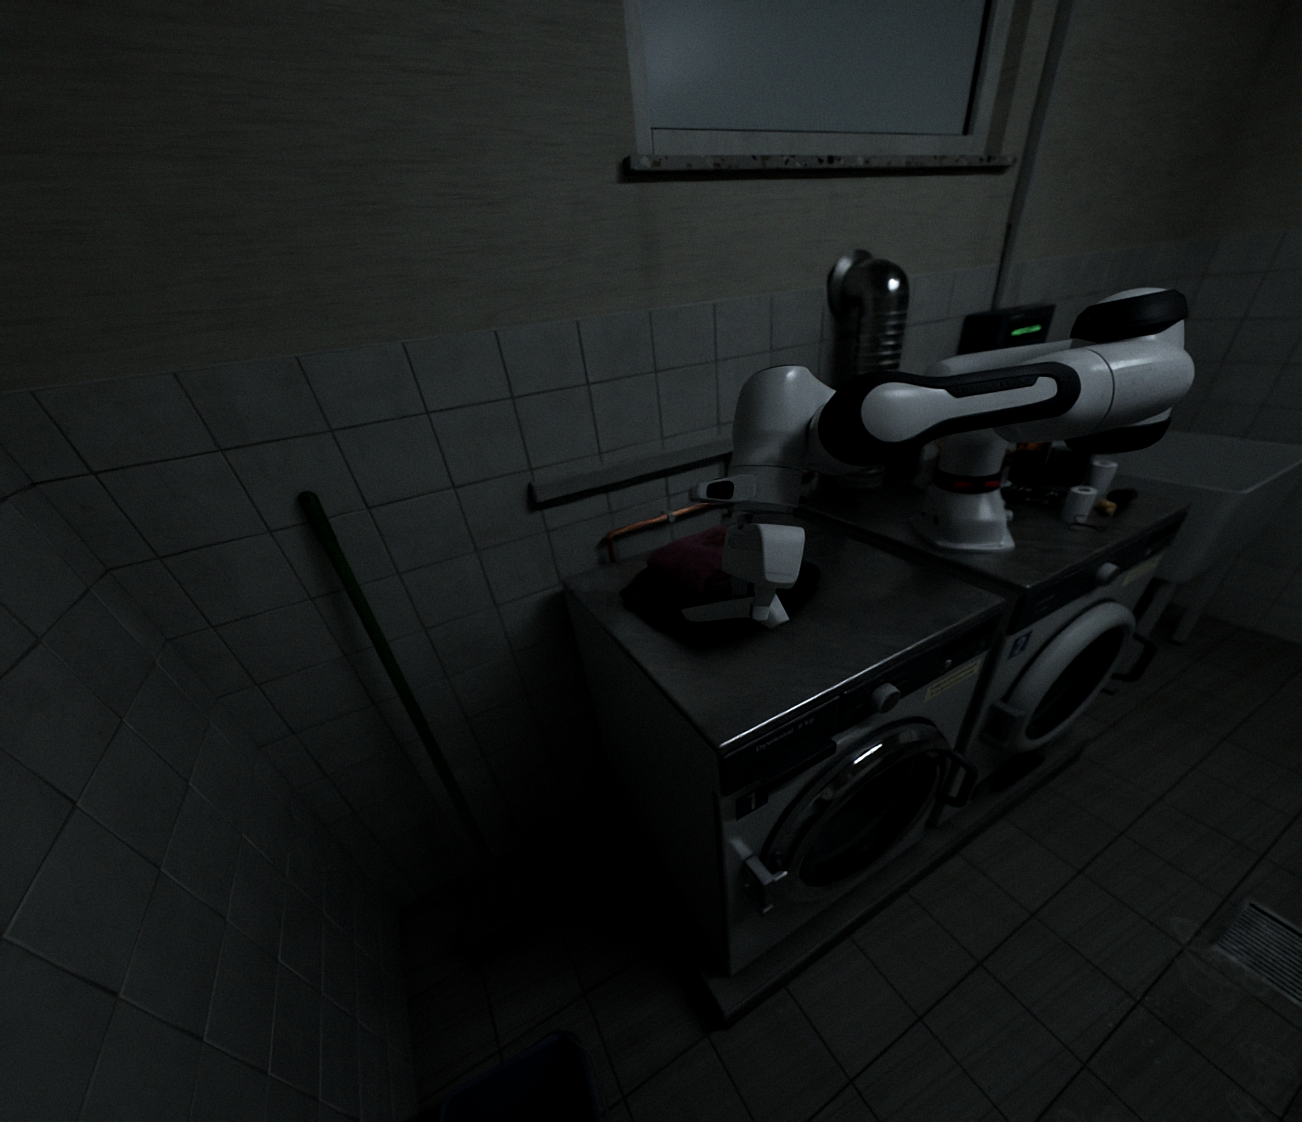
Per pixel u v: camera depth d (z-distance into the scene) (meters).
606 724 1.231
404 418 0.856
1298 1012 1.013
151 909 0.582
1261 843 1.297
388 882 1.320
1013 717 1.030
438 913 1.361
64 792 0.535
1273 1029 0.995
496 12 0.693
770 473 0.562
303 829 1.034
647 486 1.148
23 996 0.419
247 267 0.690
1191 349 1.857
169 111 0.600
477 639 1.117
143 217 0.627
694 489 0.580
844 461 0.524
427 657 1.079
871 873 1.206
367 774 1.140
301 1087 0.707
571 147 0.801
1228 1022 1.011
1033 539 1.014
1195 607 1.868
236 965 0.680
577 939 1.269
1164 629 2.045
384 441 0.857
